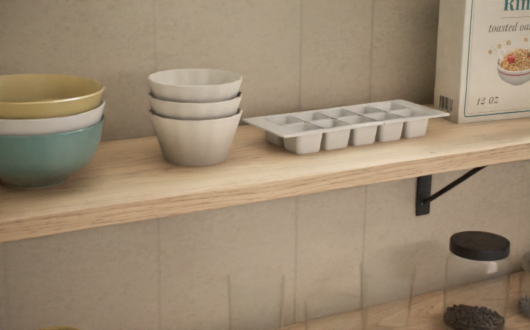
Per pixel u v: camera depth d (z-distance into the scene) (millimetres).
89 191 991
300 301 1393
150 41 1185
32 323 1197
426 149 1256
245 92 1267
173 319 1296
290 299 1383
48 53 1126
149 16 1176
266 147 1168
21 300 1183
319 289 1405
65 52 1136
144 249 1249
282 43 1276
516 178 1546
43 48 1122
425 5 1376
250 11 1242
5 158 951
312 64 1307
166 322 1291
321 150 1159
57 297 1205
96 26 1147
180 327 1304
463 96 1290
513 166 1537
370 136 1184
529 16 1301
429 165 1140
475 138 1316
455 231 1509
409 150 1165
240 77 1092
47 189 995
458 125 1292
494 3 1273
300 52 1293
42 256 1183
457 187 1489
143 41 1180
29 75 1069
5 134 942
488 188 1522
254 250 1333
